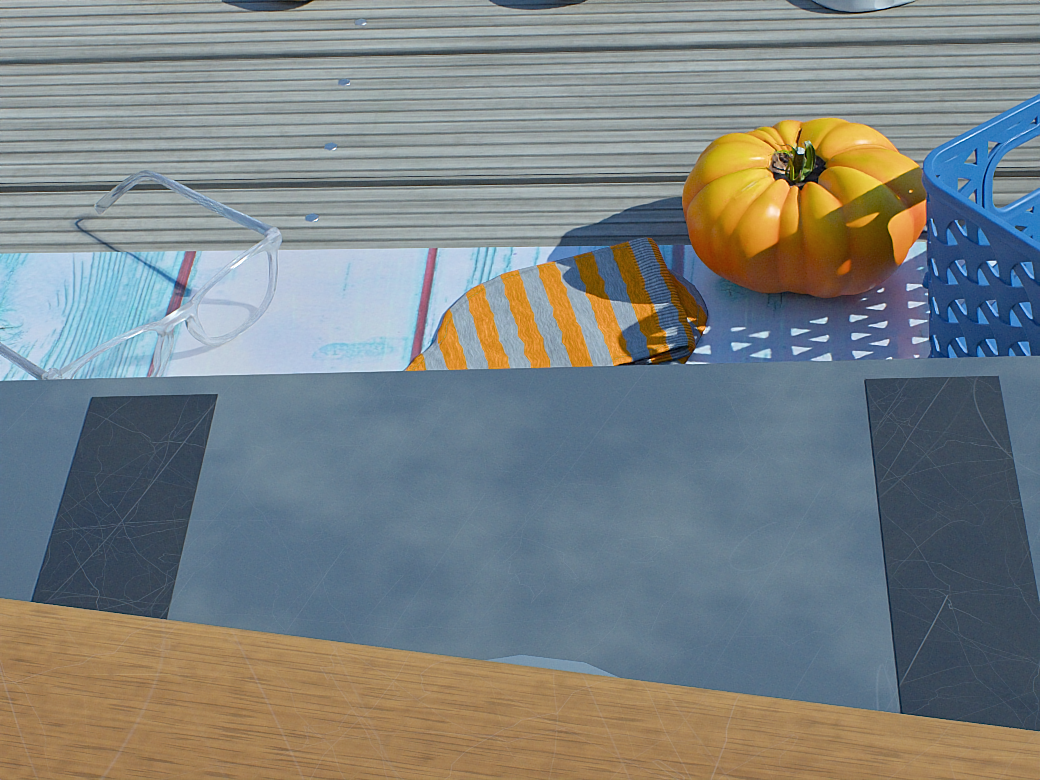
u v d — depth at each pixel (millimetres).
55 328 1055
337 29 1249
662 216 1093
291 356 1027
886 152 1006
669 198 1104
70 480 651
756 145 1017
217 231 1110
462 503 632
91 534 633
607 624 592
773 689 571
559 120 1163
